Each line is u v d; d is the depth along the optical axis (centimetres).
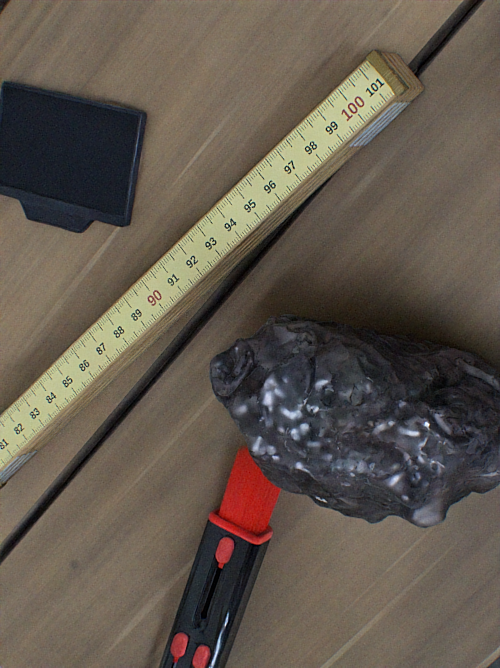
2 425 58.4
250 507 55.0
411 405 45.5
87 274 58.0
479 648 53.1
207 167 55.0
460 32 50.0
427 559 53.5
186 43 54.7
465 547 52.8
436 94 50.7
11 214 59.2
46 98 57.3
